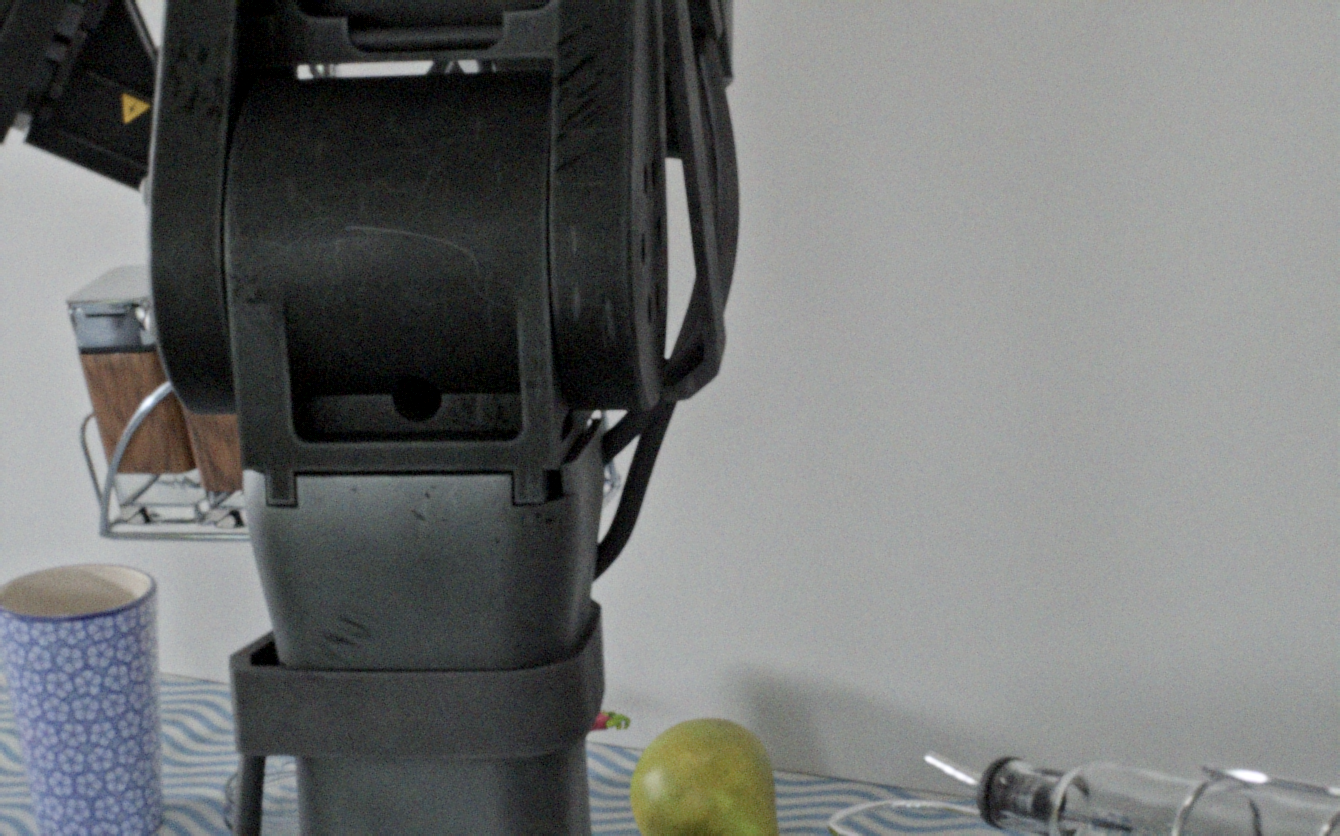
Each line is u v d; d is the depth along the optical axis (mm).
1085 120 1122
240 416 440
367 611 446
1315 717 1141
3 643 1177
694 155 467
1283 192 1090
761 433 1232
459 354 437
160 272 436
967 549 1199
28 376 1431
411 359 438
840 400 1209
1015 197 1146
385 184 432
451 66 831
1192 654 1161
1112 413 1150
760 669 1264
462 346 436
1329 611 1126
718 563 1260
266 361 437
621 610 1292
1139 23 1100
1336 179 1078
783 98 1184
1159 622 1164
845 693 1247
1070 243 1139
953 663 1216
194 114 439
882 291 1186
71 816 1191
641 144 443
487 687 446
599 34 435
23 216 1404
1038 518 1179
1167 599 1160
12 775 1296
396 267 431
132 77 966
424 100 441
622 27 435
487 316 432
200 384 448
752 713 1273
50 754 1182
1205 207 1107
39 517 1453
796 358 1214
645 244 447
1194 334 1124
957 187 1157
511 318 432
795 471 1229
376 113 440
